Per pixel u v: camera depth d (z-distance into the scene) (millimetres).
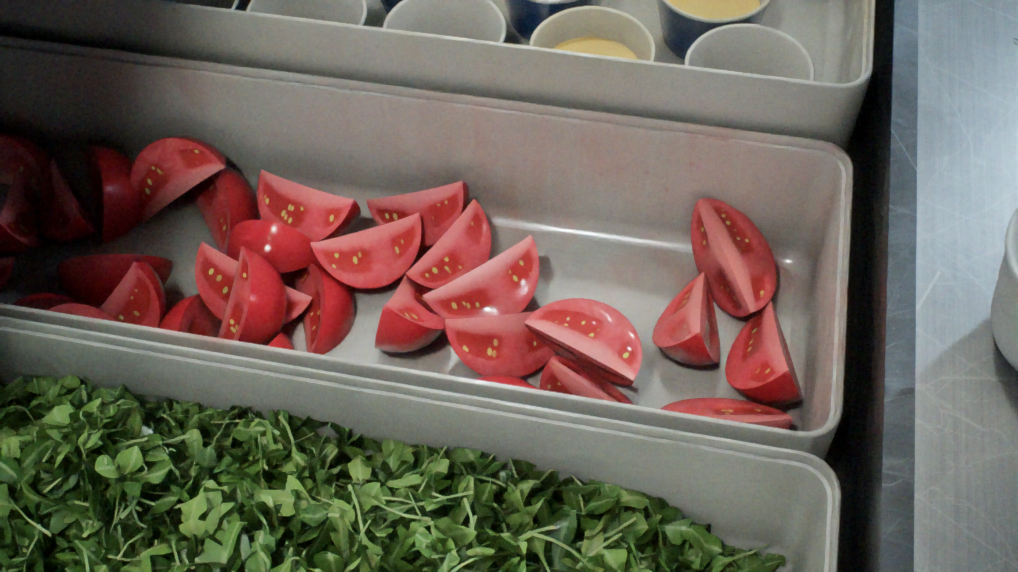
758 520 558
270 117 678
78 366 575
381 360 649
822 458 537
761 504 544
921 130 560
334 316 646
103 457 514
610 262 684
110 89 687
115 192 693
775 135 615
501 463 561
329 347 651
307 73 658
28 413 551
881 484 455
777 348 605
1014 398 475
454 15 698
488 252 671
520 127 644
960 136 558
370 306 670
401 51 629
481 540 516
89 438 519
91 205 719
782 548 571
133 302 638
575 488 552
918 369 484
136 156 732
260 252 655
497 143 658
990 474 455
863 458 502
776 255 682
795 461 511
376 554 515
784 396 596
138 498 524
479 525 531
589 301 623
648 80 610
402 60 635
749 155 626
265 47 648
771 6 735
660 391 633
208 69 660
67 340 558
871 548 456
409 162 686
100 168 693
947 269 513
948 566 434
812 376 602
